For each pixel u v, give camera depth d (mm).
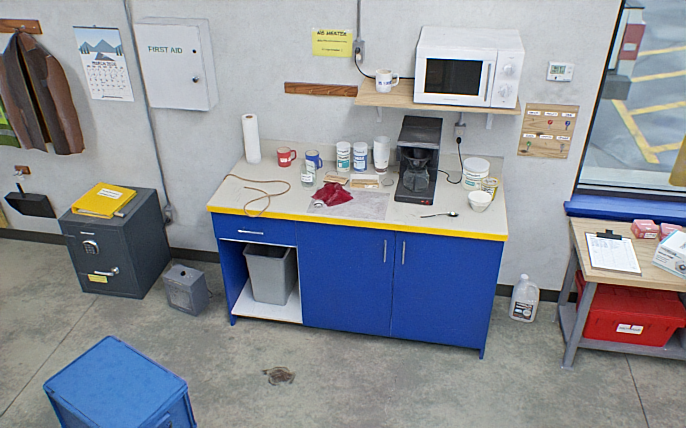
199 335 3277
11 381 3005
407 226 2656
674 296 2957
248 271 3211
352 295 2996
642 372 3014
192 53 2868
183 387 2572
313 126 3134
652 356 3108
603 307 2890
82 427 2568
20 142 3600
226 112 3191
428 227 2637
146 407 2481
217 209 2819
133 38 3021
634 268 2660
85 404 2498
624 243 2828
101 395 2538
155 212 3600
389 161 3136
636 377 2986
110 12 2991
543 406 2837
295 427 2748
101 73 3198
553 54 2679
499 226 2632
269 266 3140
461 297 2860
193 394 2921
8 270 3807
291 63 2955
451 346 3185
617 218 3074
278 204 2816
